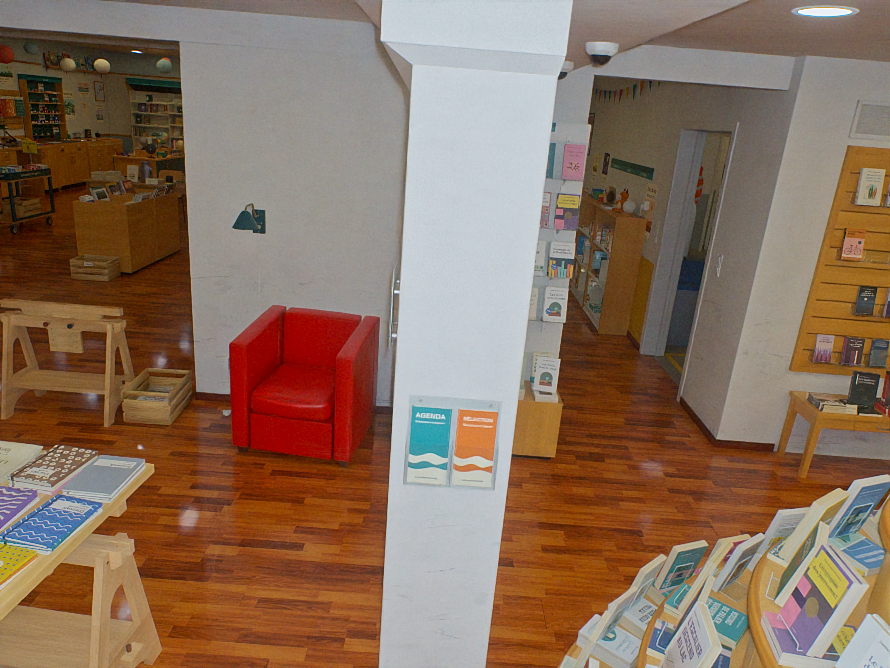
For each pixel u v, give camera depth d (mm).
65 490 1945
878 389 4308
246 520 3280
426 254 1552
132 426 4112
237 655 2478
